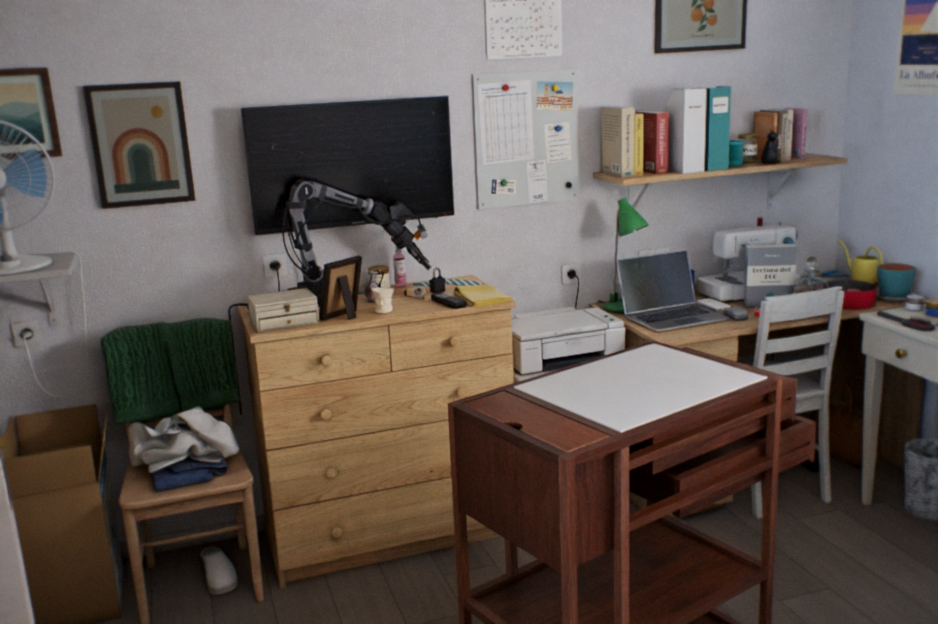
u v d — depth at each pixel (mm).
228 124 3230
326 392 3097
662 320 3516
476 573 3279
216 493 3001
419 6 3340
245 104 3232
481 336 3229
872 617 2946
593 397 2360
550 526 2116
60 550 3001
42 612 3031
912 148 3703
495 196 3597
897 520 3513
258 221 3253
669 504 2267
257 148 3192
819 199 4097
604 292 3866
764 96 3883
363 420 3164
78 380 3278
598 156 3707
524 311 3769
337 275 3079
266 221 3262
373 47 3323
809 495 3727
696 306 3678
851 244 4096
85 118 3083
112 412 3342
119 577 3244
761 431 2763
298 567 3280
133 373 3165
